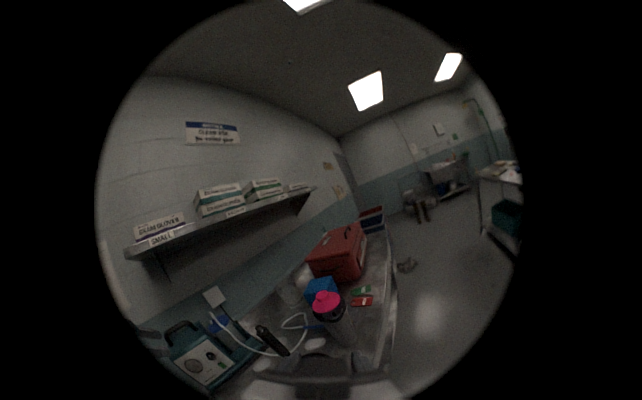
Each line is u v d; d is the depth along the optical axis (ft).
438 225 6.182
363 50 2.825
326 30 1.842
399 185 11.034
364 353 0.789
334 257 2.207
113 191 0.541
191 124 1.905
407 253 5.922
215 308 1.458
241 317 1.706
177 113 1.612
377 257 2.479
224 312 1.536
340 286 2.162
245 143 3.143
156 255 0.865
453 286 2.449
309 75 3.985
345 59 3.348
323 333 1.280
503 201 1.704
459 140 6.700
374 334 0.973
